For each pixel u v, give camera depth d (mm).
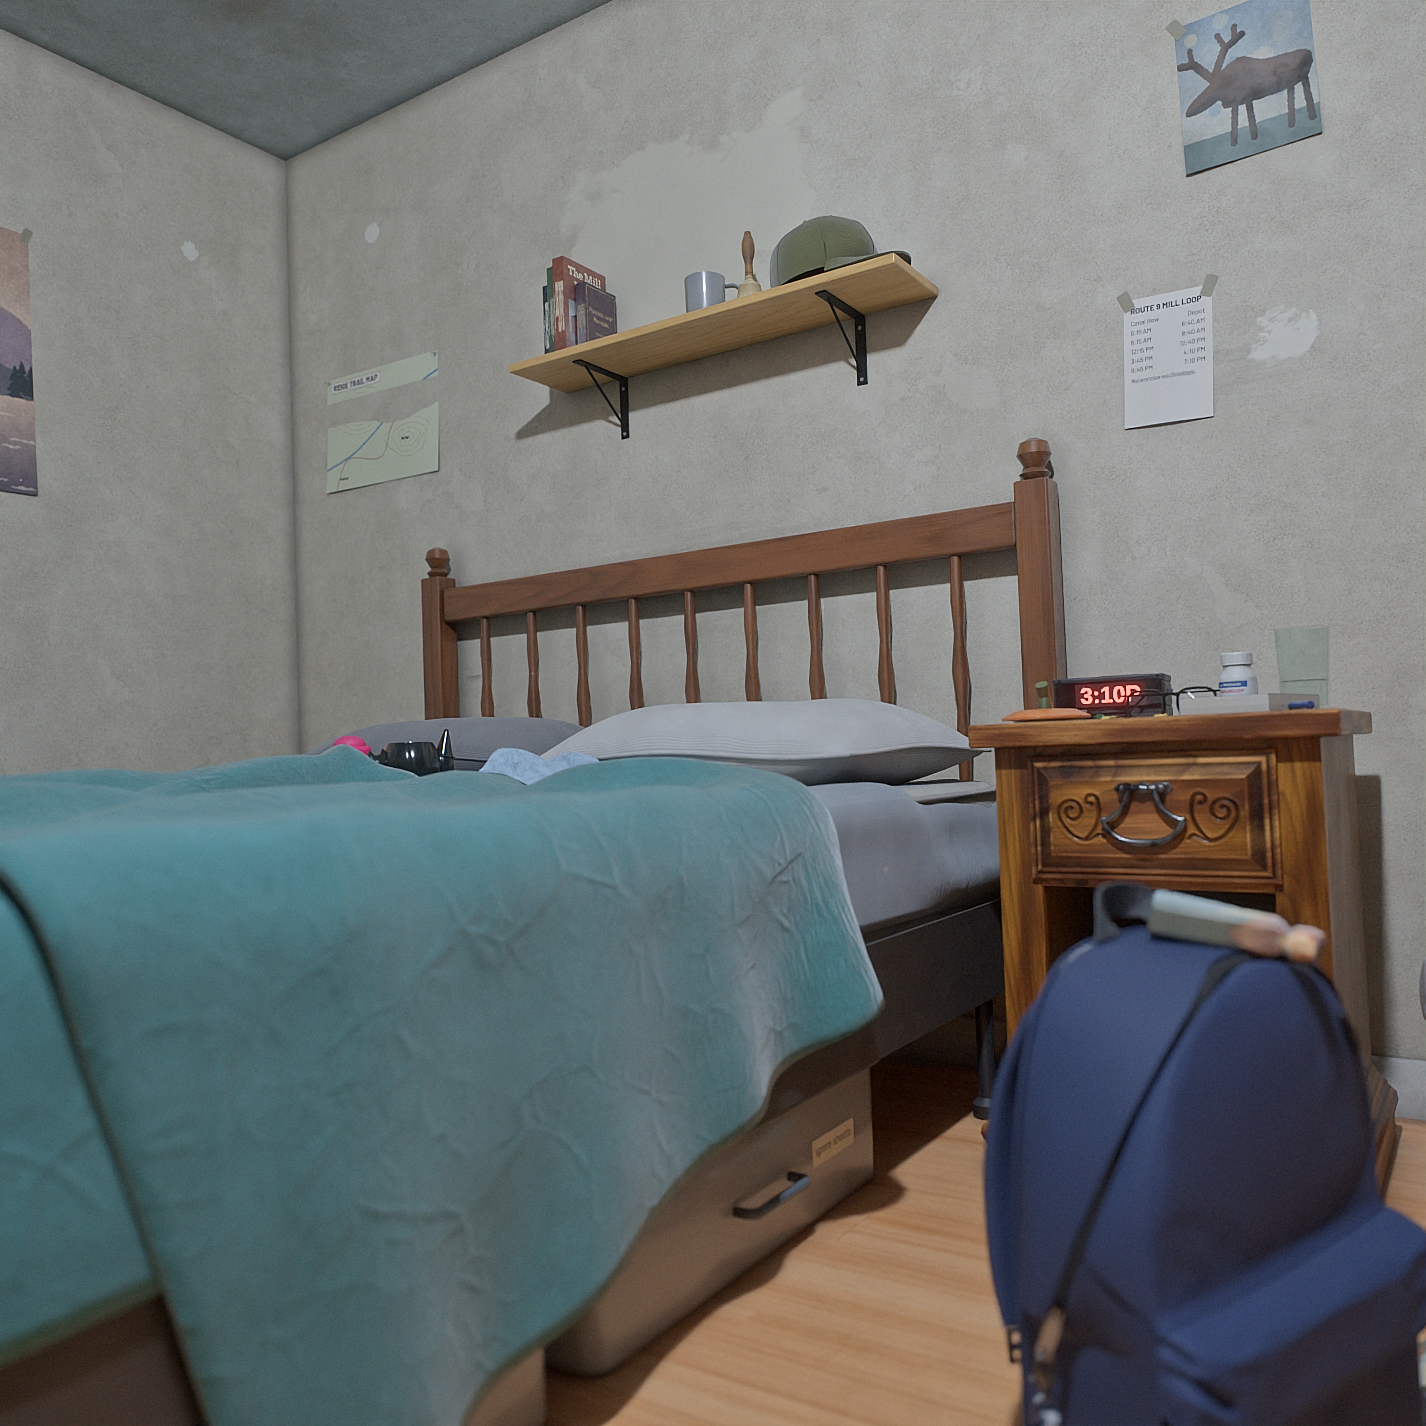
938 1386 1052
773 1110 1254
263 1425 714
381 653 2996
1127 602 1972
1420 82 1745
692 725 1776
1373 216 1777
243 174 3120
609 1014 1012
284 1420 725
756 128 2388
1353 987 1530
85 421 2733
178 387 2933
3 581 2564
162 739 2850
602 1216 979
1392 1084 1742
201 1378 685
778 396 2353
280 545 3157
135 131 2872
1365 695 1777
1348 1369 804
